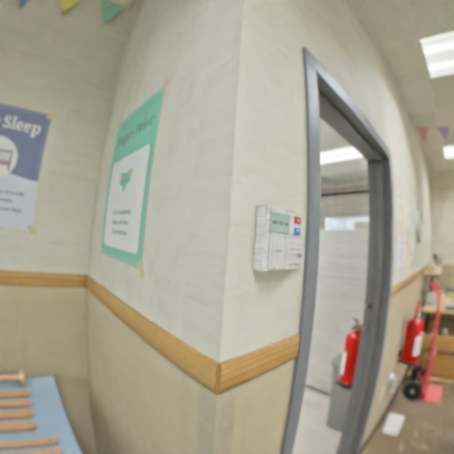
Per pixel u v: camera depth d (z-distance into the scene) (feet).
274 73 1.846
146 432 1.919
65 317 3.449
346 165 14.566
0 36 2.670
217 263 1.473
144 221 2.273
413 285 6.778
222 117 1.621
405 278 5.533
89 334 3.487
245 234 1.534
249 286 1.541
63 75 3.498
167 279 1.865
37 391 2.584
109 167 3.452
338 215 17.995
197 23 2.149
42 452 1.551
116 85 4.126
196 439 1.397
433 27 3.953
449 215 12.253
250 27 1.684
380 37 4.814
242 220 1.521
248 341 1.520
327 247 7.748
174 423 1.603
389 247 4.172
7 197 2.971
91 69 3.827
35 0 2.957
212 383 1.332
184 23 2.384
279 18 1.991
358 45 3.867
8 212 2.977
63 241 3.537
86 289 3.731
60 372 3.253
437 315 5.959
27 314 3.050
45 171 3.373
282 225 1.647
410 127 7.945
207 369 1.379
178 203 1.876
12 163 3.020
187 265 1.691
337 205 18.154
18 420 1.887
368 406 3.797
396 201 4.727
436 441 3.599
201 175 1.704
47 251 3.357
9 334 2.814
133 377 2.179
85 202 3.807
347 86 3.042
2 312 2.793
